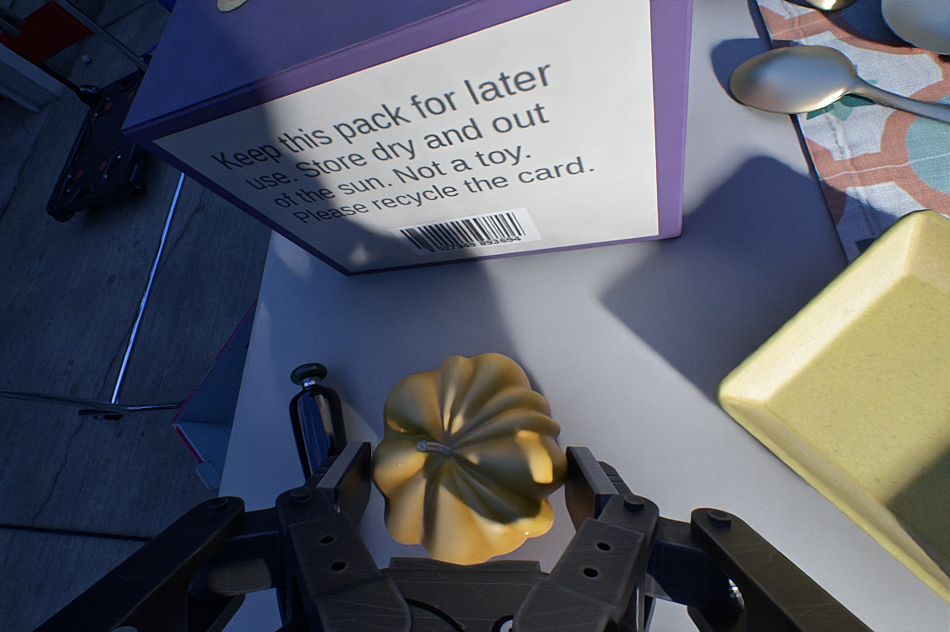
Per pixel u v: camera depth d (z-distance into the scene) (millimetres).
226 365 1009
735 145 185
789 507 138
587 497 127
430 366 206
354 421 211
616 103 117
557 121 125
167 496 1237
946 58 164
